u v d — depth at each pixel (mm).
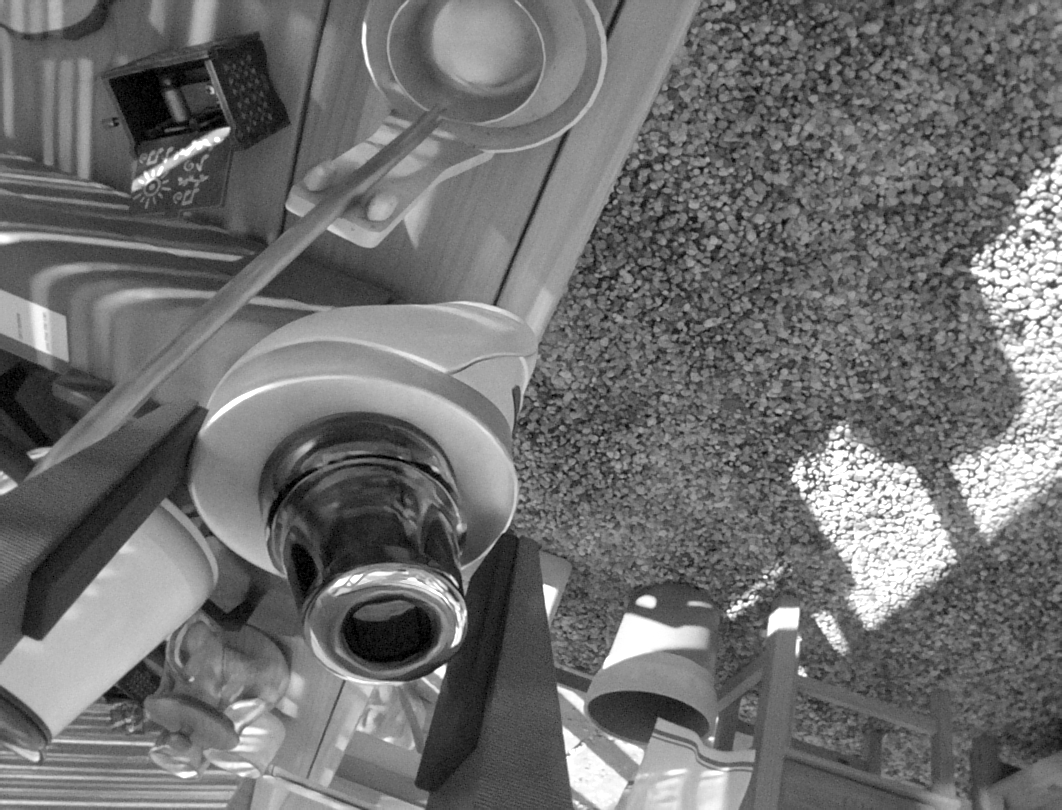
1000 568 1447
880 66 959
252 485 88
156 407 433
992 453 1304
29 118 451
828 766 1490
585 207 404
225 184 375
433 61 360
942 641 1634
